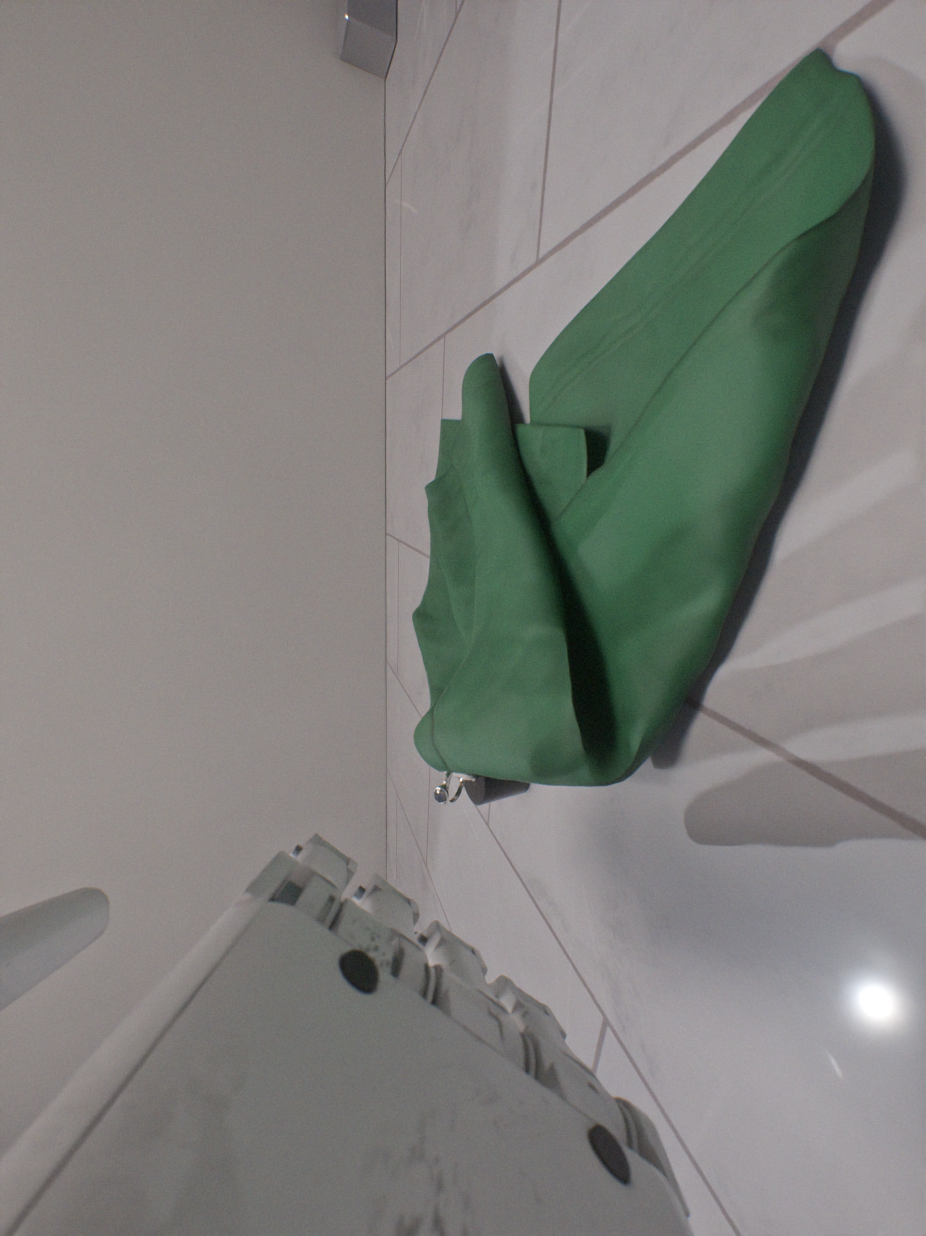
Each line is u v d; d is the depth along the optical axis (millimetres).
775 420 86
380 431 414
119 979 474
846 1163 96
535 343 180
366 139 345
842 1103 95
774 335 81
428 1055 51
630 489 120
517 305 191
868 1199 92
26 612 347
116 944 460
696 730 123
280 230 340
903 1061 85
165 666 400
